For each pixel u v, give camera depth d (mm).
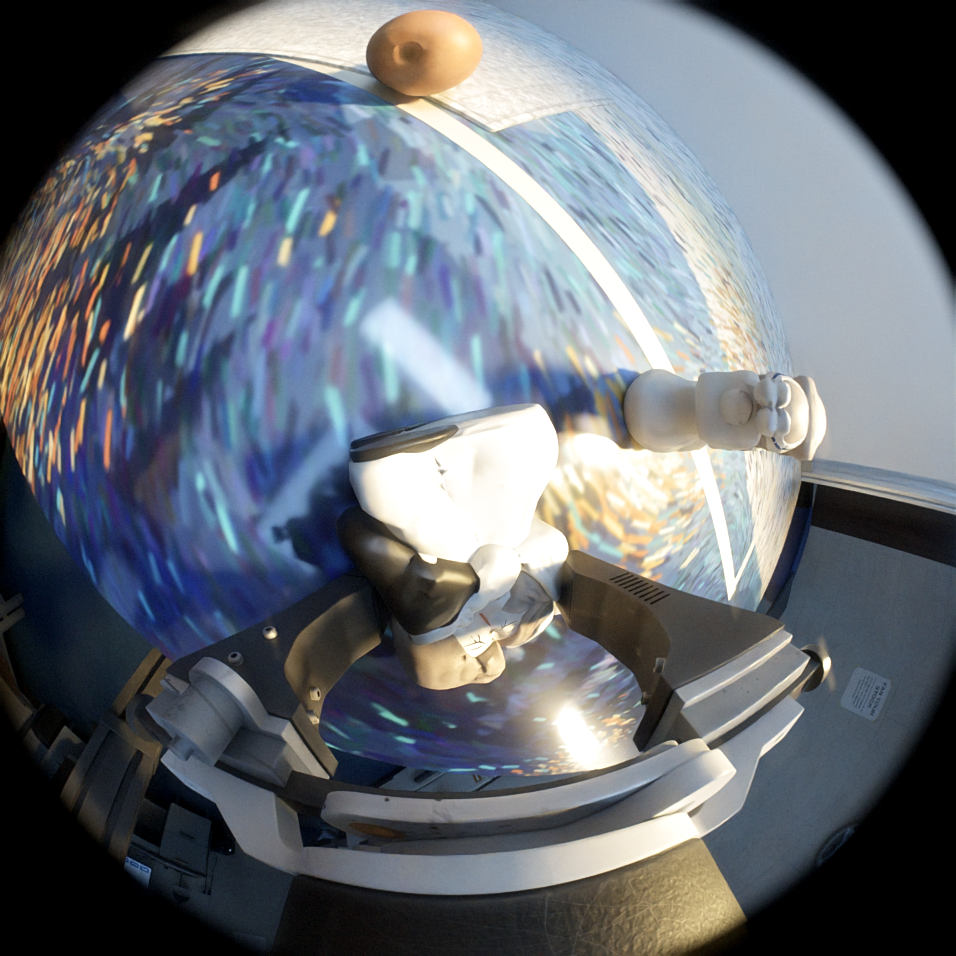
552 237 122
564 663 169
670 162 152
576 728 200
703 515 204
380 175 87
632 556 173
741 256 215
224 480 91
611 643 79
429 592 80
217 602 94
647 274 148
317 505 107
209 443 87
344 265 94
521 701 163
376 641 93
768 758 414
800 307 235
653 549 181
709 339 182
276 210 76
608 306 139
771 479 291
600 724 216
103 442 62
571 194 121
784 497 353
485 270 114
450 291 111
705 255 176
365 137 77
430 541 77
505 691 156
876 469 213
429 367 114
